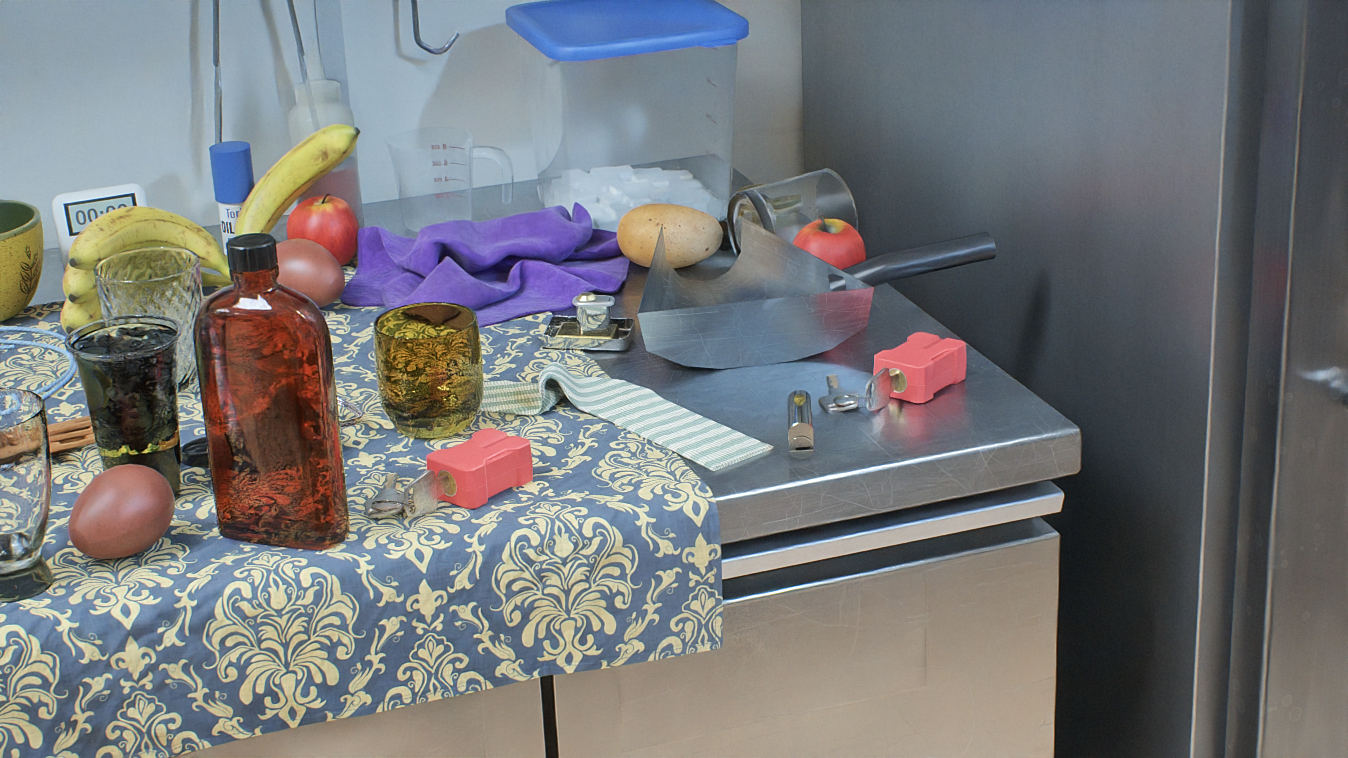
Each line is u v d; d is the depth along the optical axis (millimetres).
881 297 1962
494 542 1565
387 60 2235
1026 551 1735
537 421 1744
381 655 1556
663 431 1711
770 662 1693
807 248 1938
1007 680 1772
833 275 1875
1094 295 1842
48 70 2131
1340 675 1760
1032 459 1691
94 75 2147
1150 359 1774
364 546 1558
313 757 1594
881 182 2212
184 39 2163
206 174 2215
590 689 1649
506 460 1621
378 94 2244
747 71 2366
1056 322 1913
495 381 1812
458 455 1617
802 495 1635
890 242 2215
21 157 2151
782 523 1638
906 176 2154
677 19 2116
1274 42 1583
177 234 1971
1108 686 1932
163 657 1502
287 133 2227
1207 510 1736
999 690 1773
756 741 1714
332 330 1941
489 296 1964
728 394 1781
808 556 1673
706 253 2035
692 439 1697
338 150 2044
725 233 2080
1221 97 1617
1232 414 1712
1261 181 1627
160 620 1498
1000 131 1953
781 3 2352
